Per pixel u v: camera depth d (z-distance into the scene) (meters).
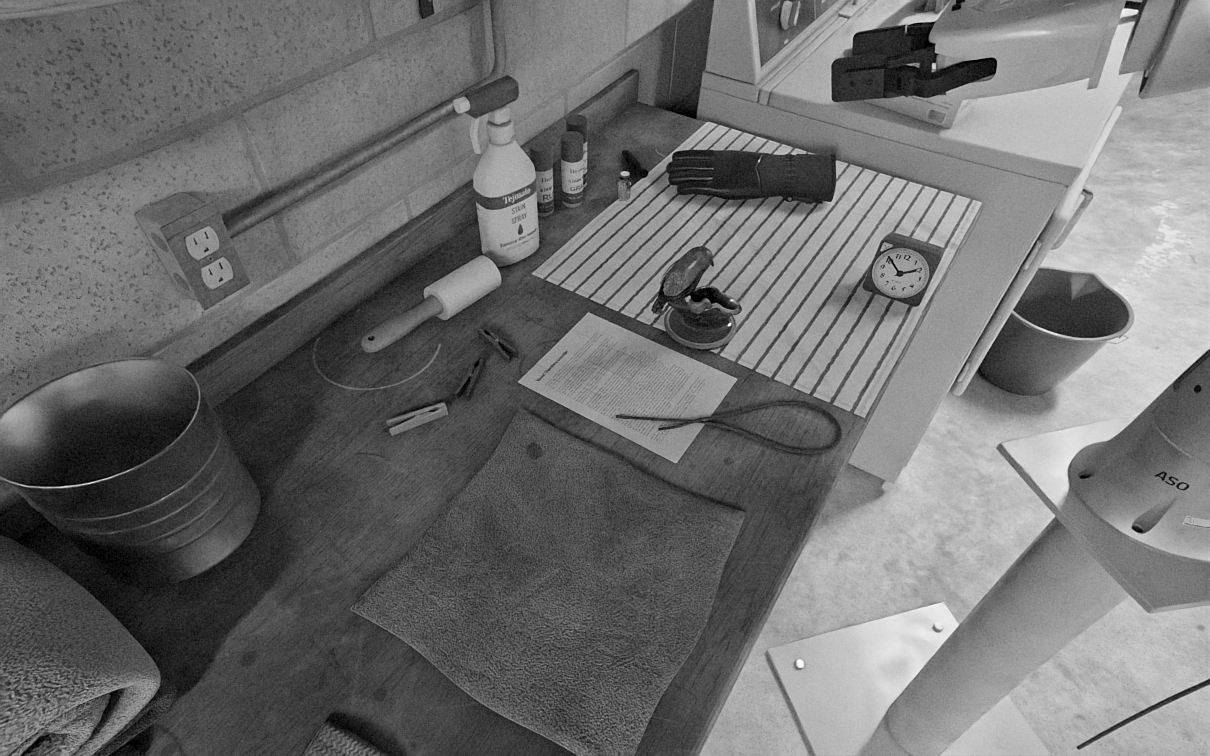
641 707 0.654
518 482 0.819
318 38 0.834
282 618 0.711
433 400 0.909
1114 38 1.519
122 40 0.681
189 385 0.724
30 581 0.618
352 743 0.627
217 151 0.786
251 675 0.675
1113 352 2.243
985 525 1.811
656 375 0.945
